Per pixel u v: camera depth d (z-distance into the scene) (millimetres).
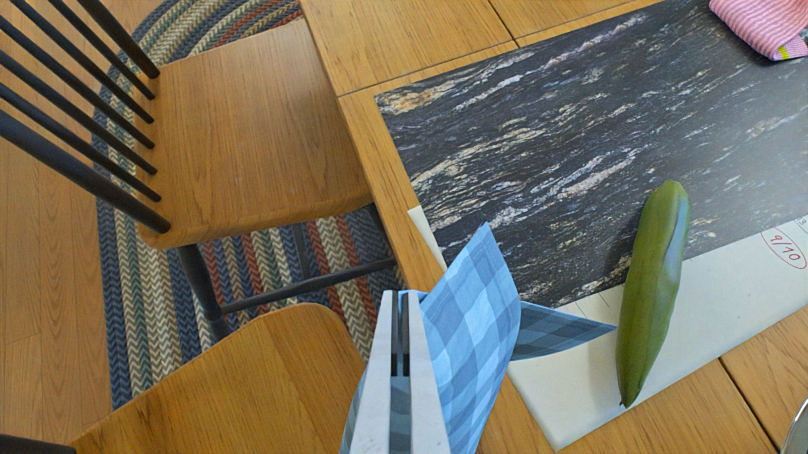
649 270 404
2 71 1765
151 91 997
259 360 749
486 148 510
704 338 411
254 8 1785
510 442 390
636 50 549
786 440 294
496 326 248
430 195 492
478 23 588
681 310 422
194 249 927
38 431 1203
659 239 412
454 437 271
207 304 1042
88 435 722
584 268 445
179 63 1036
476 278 232
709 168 478
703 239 448
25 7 756
